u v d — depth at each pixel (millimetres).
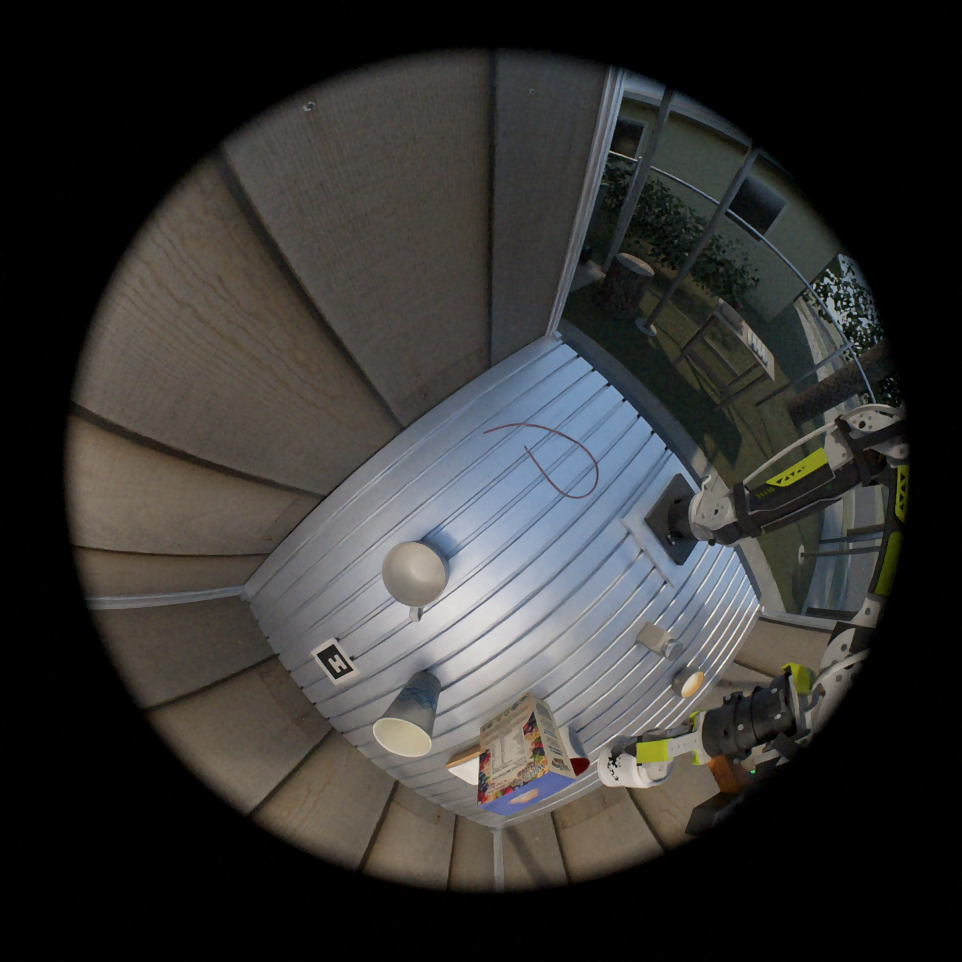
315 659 337
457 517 420
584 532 411
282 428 238
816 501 109
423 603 325
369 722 309
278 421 226
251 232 63
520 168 131
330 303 171
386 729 209
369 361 272
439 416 469
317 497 409
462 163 108
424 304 255
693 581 375
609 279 1302
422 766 267
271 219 67
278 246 90
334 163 58
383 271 181
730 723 57
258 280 99
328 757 198
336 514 426
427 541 409
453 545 408
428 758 277
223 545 254
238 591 342
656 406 1314
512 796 123
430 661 351
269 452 244
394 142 64
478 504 426
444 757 279
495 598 384
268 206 56
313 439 298
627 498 437
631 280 1173
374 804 142
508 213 190
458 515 422
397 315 243
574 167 142
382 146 63
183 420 112
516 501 439
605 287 1386
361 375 281
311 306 158
